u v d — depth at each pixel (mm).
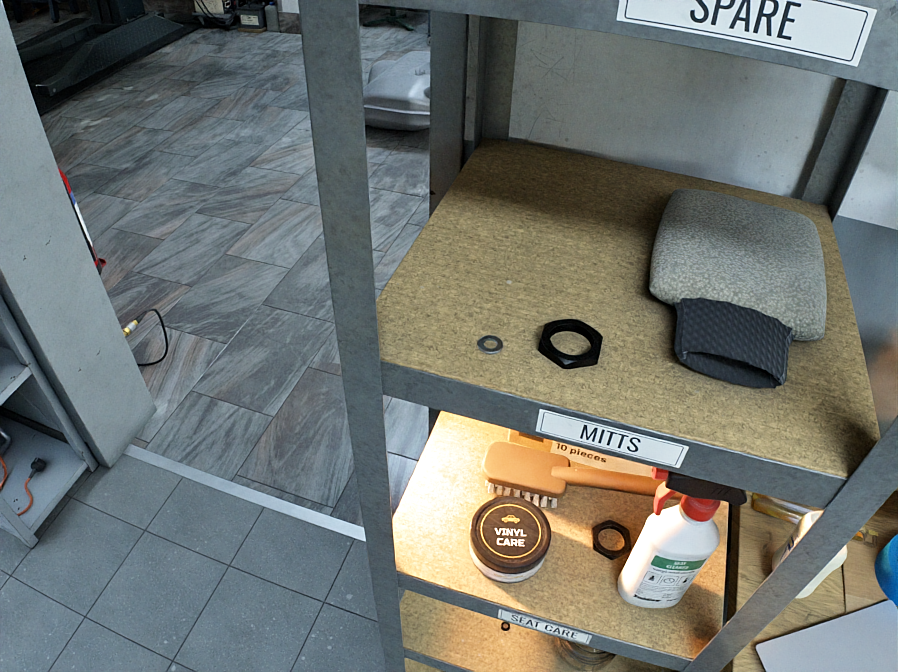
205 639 1562
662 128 708
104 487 1891
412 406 2169
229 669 1508
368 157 3469
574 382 471
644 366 484
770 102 646
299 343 2385
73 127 3817
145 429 2066
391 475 1962
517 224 624
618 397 460
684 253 535
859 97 588
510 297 541
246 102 4038
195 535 1786
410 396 504
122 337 1875
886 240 694
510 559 698
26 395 1837
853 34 242
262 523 1825
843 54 249
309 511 1858
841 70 254
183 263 2743
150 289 2609
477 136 746
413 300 536
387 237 2902
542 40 688
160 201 3127
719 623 683
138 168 3388
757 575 808
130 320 2464
